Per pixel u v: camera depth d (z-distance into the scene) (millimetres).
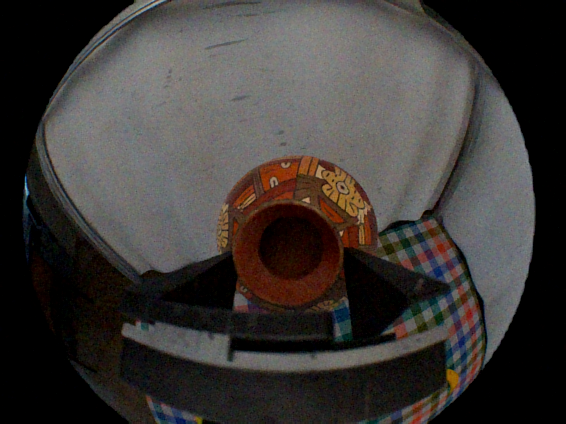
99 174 250
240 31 172
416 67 217
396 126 315
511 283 190
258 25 168
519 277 144
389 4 122
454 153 397
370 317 77
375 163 378
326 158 335
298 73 225
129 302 53
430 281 54
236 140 295
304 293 134
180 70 187
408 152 352
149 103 201
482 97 205
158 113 215
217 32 166
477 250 384
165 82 188
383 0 117
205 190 336
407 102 275
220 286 110
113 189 282
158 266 481
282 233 262
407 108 284
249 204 164
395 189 429
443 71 209
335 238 123
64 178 218
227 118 265
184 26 142
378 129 316
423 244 502
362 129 309
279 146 312
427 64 204
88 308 1055
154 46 144
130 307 52
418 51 190
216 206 372
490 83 137
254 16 157
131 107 198
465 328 303
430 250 486
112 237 378
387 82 246
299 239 259
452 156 404
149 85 182
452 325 328
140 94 187
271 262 259
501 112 156
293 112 269
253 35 179
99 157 230
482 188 335
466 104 259
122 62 141
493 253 302
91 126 188
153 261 461
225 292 117
